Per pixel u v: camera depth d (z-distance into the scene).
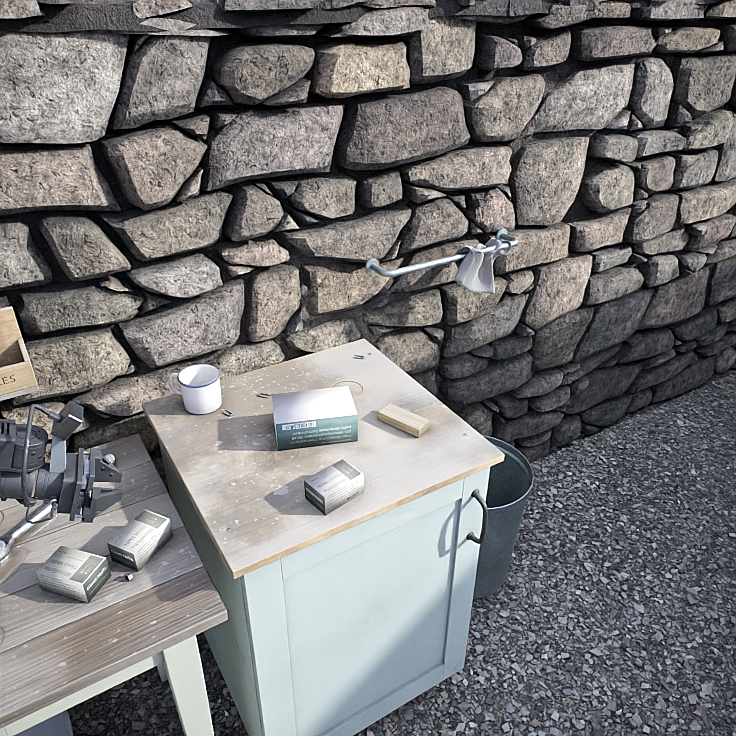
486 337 2.179
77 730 1.720
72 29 1.176
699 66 2.121
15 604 1.136
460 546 1.467
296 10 1.373
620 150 2.071
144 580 1.178
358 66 1.478
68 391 1.479
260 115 1.449
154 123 1.390
